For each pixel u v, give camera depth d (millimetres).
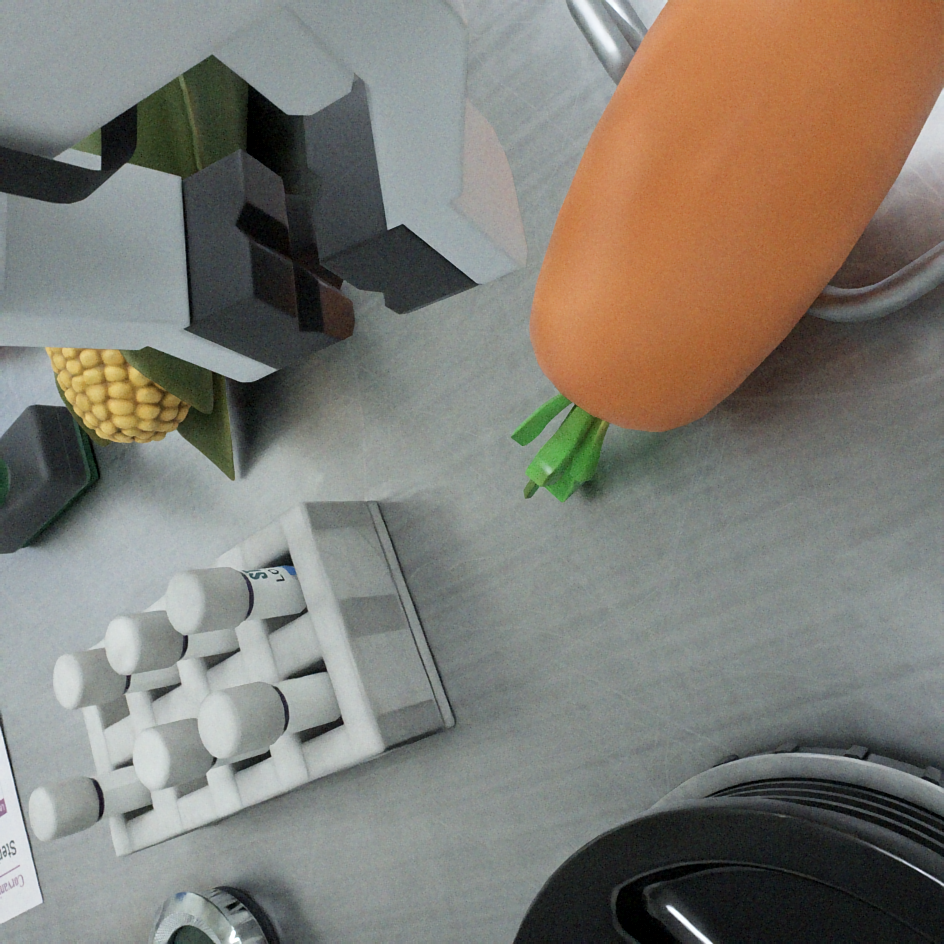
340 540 195
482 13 196
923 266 129
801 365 152
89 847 289
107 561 285
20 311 77
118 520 281
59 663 204
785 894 114
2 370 333
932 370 140
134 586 275
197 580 173
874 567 144
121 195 86
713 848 111
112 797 219
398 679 189
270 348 94
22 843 315
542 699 183
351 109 81
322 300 94
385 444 211
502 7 193
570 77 182
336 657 183
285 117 236
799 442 152
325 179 81
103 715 240
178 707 218
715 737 160
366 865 212
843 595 147
